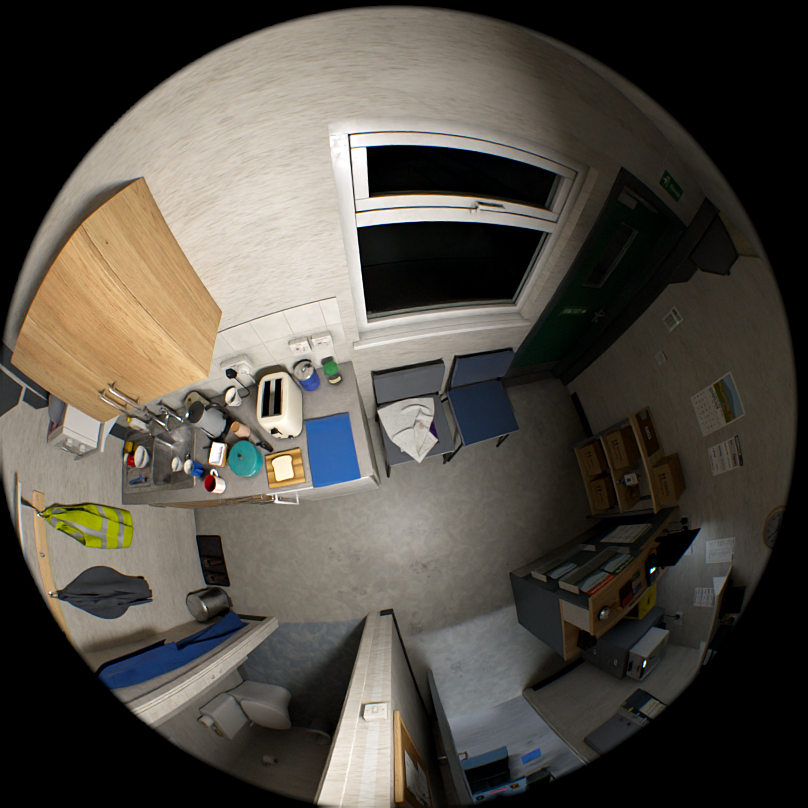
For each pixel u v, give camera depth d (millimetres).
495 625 1432
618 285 1130
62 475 386
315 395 1200
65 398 304
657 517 1019
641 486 1351
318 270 733
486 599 1540
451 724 917
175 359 498
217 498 981
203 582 1426
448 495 1889
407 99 250
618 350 1487
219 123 169
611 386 1655
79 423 449
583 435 2082
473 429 1608
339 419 1135
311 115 252
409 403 1670
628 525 1241
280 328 920
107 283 202
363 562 1676
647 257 820
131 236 221
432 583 1614
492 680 1166
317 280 772
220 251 521
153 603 749
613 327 1441
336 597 1548
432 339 1283
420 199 603
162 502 931
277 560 1637
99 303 218
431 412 1647
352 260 783
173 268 419
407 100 253
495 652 1311
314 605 1506
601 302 1314
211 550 1595
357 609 1514
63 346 192
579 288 1162
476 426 1616
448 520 1813
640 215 556
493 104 246
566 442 2056
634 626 808
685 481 872
